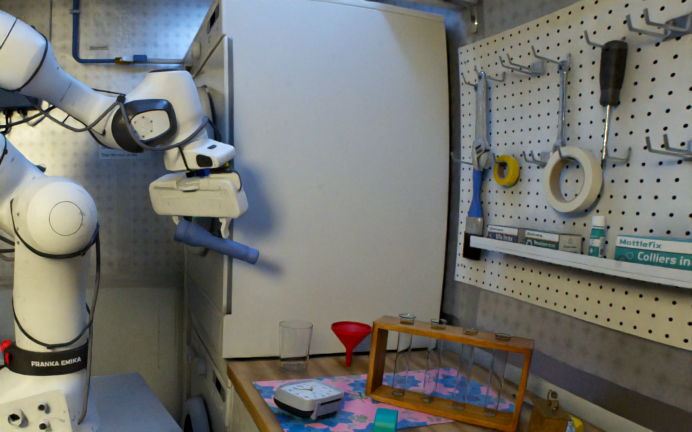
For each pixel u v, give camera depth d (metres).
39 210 0.626
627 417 0.630
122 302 1.836
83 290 0.750
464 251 1.039
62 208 0.628
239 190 0.890
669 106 0.542
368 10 1.022
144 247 1.804
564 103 0.704
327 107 1.060
